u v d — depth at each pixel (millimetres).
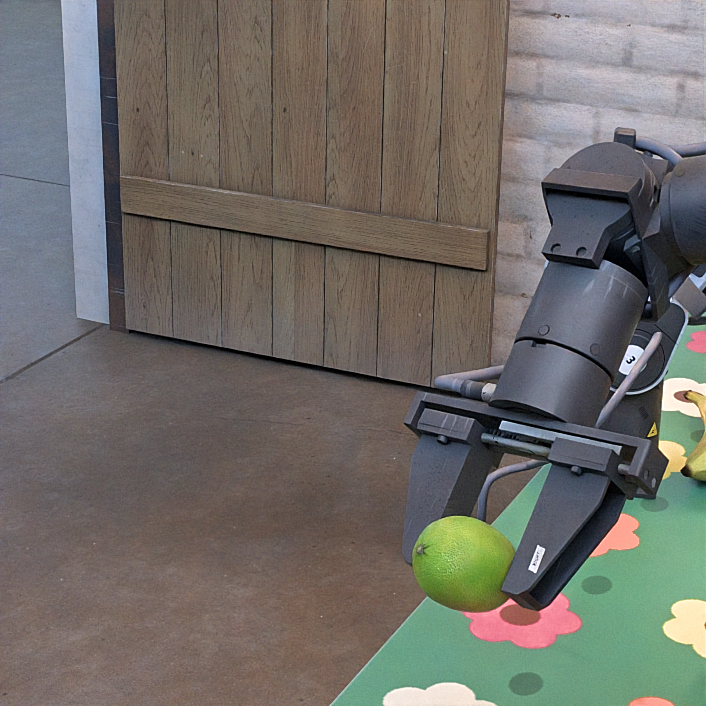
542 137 3366
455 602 842
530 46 3308
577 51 3268
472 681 1130
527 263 3475
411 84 3208
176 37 3387
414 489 897
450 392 3463
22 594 2678
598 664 1152
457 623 1198
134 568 2762
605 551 1301
